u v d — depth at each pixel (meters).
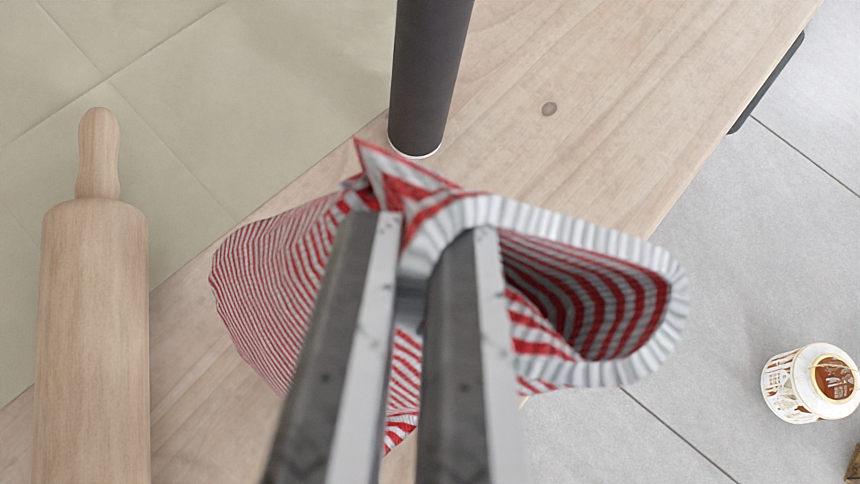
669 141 0.357
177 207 0.314
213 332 0.297
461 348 0.069
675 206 1.187
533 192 0.338
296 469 0.053
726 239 1.176
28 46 0.334
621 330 0.122
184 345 0.293
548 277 0.133
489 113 0.351
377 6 0.365
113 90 0.330
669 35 0.382
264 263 0.176
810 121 1.285
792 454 1.059
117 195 0.289
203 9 0.352
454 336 0.071
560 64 0.366
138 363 0.261
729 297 1.139
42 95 0.325
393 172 0.099
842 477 1.055
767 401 1.063
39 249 0.300
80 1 0.346
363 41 0.356
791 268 1.172
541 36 0.371
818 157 1.259
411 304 0.094
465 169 0.338
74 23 0.341
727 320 1.124
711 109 0.368
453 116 0.348
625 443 1.036
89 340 0.249
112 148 0.293
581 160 0.347
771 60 0.384
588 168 0.346
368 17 0.362
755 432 1.064
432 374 0.067
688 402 1.069
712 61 0.379
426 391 0.066
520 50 0.366
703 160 0.357
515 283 0.144
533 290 0.143
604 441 1.033
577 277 0.128
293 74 0.345
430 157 0.338
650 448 1.037
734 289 1.145
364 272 0.081
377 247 0.086
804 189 1.230
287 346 0.194
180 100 0.333
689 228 1.176
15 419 0.275
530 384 0.132
